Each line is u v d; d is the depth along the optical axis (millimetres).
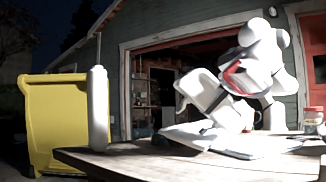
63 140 2206
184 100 523
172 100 10661
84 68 5437
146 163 478
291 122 2487
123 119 4356
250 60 542
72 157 524
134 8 4348
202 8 3340
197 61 7504
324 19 2319
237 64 542
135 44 4220
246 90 532
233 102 542
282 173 351
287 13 2493
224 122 535
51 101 2220
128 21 4435
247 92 537
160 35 3829
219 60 650
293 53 2490
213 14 3218
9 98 5965
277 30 886
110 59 4738
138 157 536
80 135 2219
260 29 767
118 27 4639
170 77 10344
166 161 495
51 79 2112
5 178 2033
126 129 4386
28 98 2194
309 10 2309
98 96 592
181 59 7080
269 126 1104
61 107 2223
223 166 438
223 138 648
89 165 472
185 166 448
